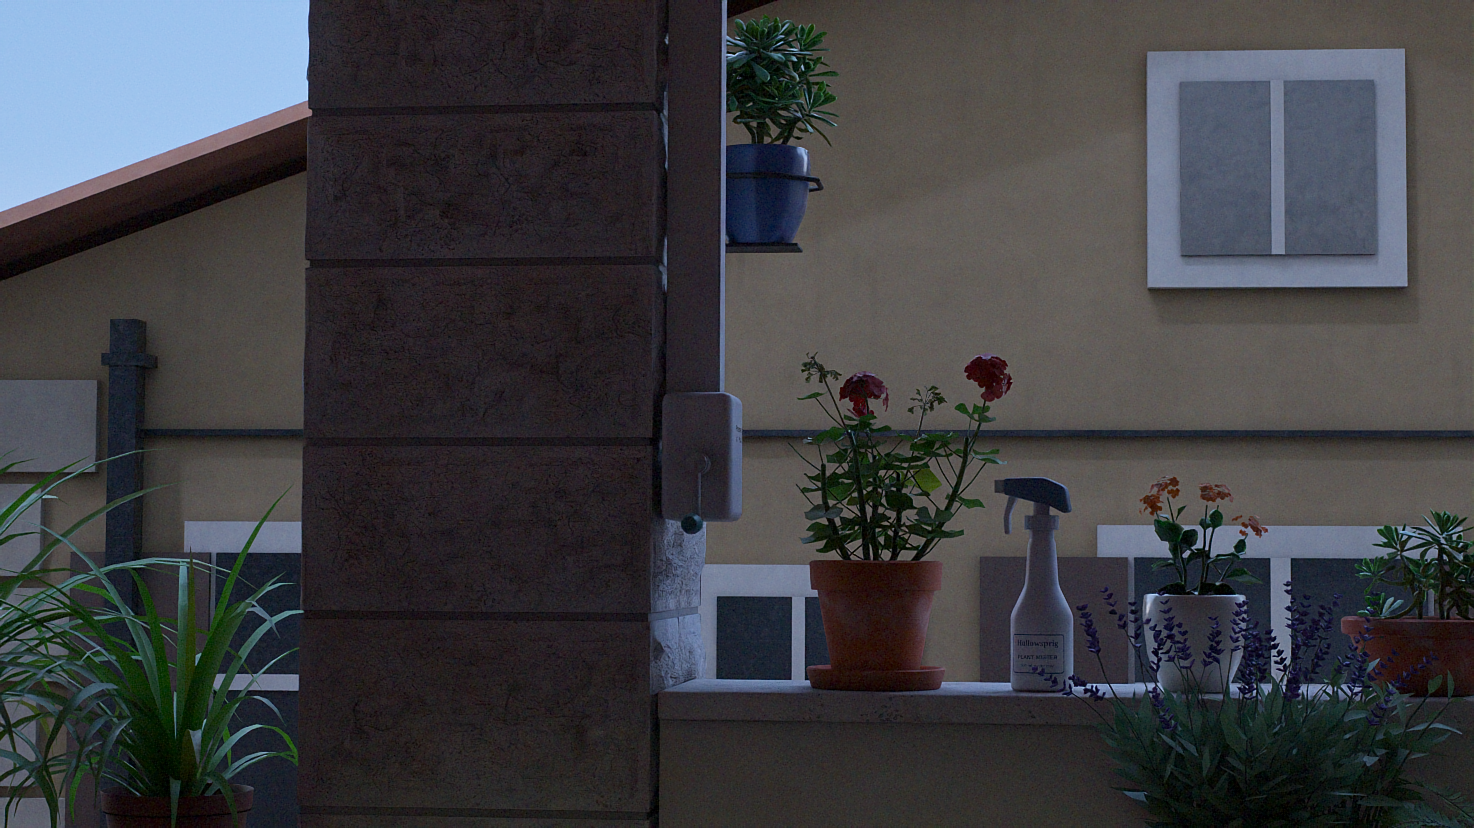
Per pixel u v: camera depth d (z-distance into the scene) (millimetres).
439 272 3047
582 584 3003
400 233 3049
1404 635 2905
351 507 3038
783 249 3298
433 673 3014
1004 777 2935
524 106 3051
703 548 3351
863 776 2955
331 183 3063
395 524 3033
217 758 3330
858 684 2990
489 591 3016
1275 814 2526
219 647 3115
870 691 2988
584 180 3025
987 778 2937
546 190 3036
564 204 3025
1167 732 2628
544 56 3029
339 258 3066
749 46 3239
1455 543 3024
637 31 3035
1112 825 2916
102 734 3139
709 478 2988
